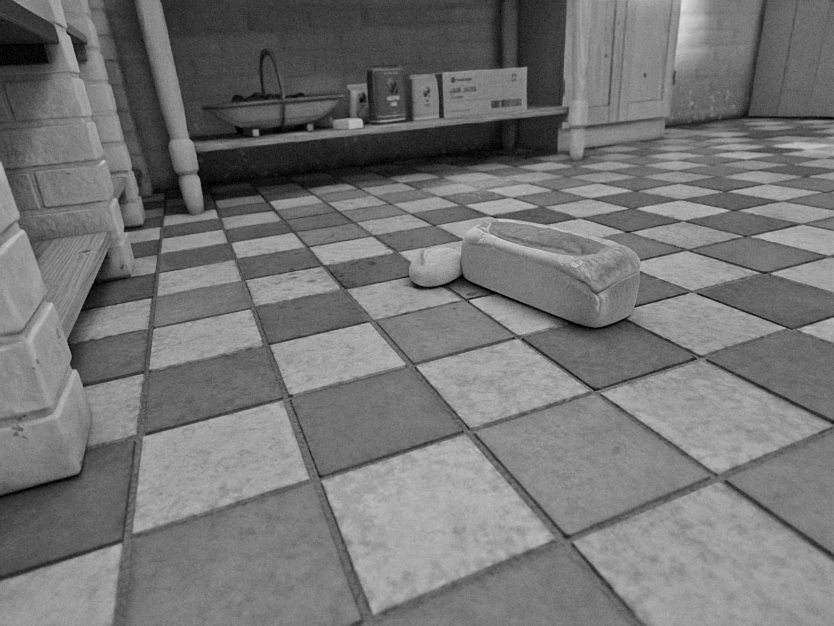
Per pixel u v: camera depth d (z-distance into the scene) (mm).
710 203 1318
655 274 902
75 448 509
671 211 1271
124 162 1437
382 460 510
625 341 690
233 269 1089
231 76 2037
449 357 683
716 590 358
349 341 744
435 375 644
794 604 345
